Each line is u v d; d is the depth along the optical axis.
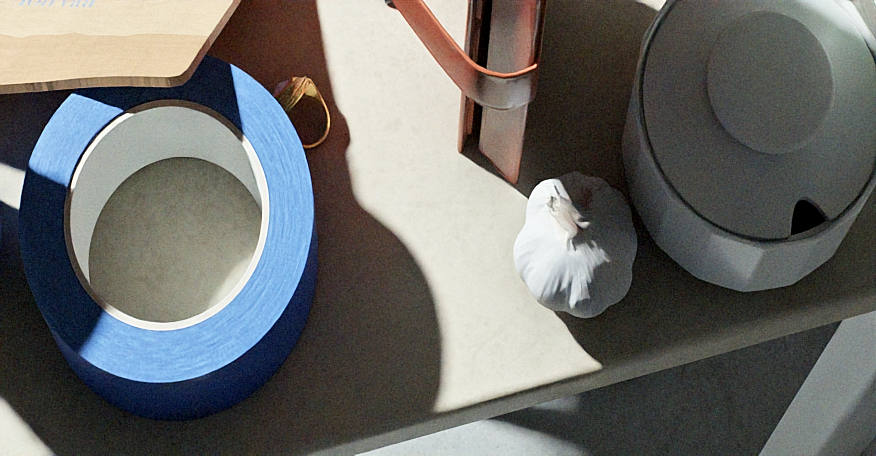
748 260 0.733
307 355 0.766
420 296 0.775
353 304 0.773
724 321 0.774
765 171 0.726
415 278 0.777
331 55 0.806
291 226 0.732
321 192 0.788
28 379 0.761
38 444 0.753
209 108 0.747
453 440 1.497
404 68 0.805
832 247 0.751
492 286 0.777
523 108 0.722
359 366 0.765
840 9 0.752
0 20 0.785
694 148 0.729
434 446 1.495
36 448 0.753
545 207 0.749
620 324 0.773
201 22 0.757
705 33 0.744
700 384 1.515
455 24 0.812
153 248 0.779
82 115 0.744
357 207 0.786
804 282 0.780
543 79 0.805
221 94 0.748
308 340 0.768
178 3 0.771
